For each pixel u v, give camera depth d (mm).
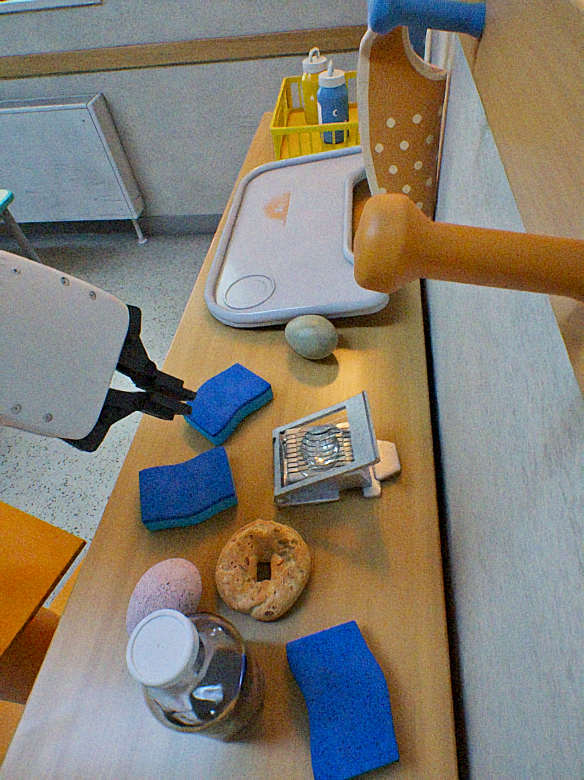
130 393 332
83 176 2089
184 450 572
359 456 463
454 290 490
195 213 2310
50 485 1501
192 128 1998
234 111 1927
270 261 770
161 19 1713
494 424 319
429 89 542
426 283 757
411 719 380
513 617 269
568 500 197
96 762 382
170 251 2307
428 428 557
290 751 374
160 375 357
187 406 367
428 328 718
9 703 1106
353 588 449
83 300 299
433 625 422
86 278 2229
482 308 362
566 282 128
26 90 1955
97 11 1716
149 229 2400
